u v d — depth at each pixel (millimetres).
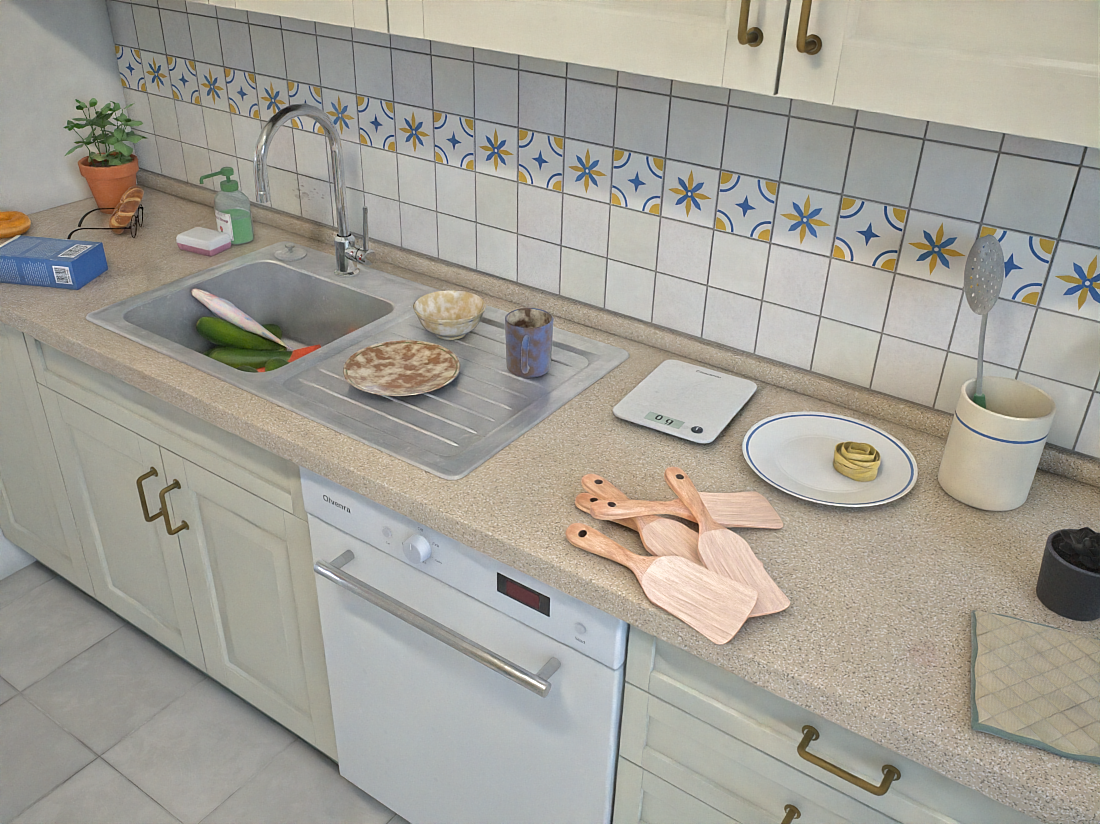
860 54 1051
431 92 1833
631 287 1750
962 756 992
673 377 1629
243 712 2168
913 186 1396
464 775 1630
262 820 1934
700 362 1716
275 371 1649
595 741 1384
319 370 1669
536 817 1554
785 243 1542
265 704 1995
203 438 1715
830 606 1178
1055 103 964
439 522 1339
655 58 1190
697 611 1146
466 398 1597
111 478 1983
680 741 1308
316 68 1980
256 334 2054
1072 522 1334
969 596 1199
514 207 1830
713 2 1126
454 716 1573
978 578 1229
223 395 1584
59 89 2262
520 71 1699
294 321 2096
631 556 1214
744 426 1533
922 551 1273
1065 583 1146
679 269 1676
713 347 1691
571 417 1546
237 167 2255
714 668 1215
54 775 2015
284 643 1839
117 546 2104
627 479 1401
